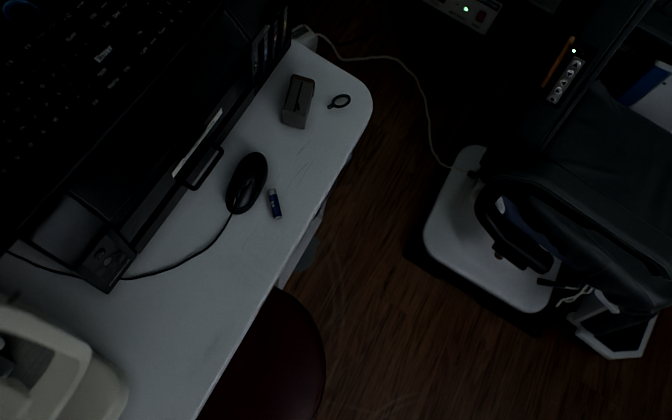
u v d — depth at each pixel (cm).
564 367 159.7
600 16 79.0
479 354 157.3
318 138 82.8
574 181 98.9
